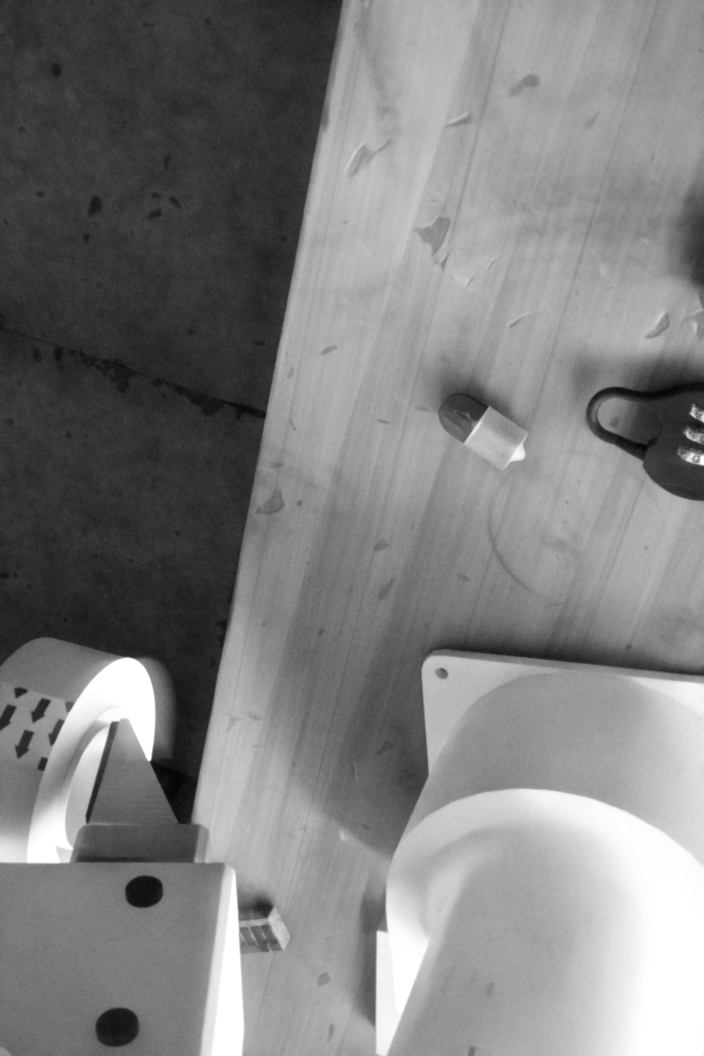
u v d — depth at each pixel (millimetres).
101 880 231
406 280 474
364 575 535
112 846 247
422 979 442
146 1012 206
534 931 434
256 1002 671
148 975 212
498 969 422
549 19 420
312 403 508
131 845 247
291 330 497
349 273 479
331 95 453
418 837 487
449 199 456
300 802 601
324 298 487
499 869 465
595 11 414
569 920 439
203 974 212
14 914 224
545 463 488
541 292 460
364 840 599
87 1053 199
